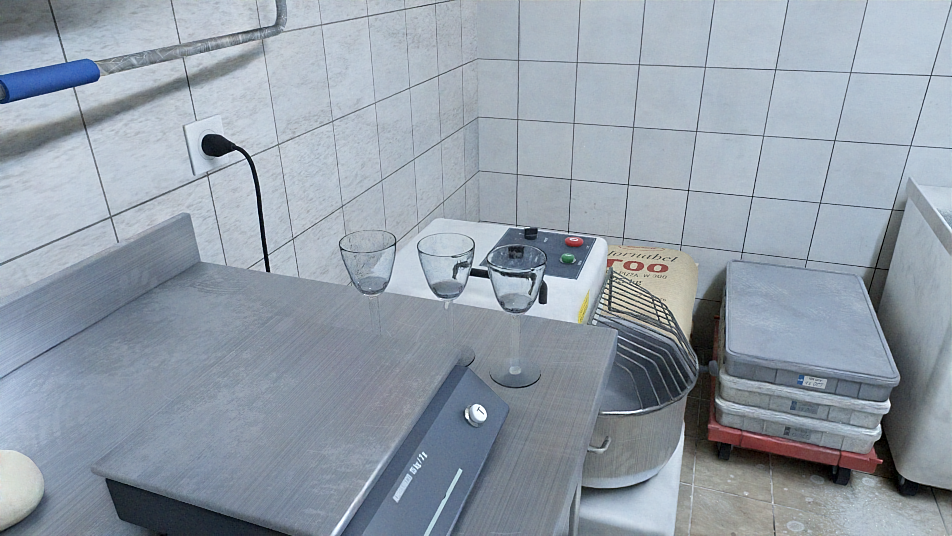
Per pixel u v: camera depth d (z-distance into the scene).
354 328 0.865
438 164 2.024
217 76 1.078
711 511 1.697
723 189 2.125
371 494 0.517
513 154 2.324
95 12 0.854
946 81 1.795
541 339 0.833
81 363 0.801
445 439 0.591
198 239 1.088
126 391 0.748
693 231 2.219
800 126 1.968
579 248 1.361
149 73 0.948
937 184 1.909
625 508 1.293
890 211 1.983
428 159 1.945
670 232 2.248
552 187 2.327
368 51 1.528
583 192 2.295
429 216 2.013
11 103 0.768
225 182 1.131
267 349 0.680
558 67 2.140
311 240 1.410
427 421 0.596
